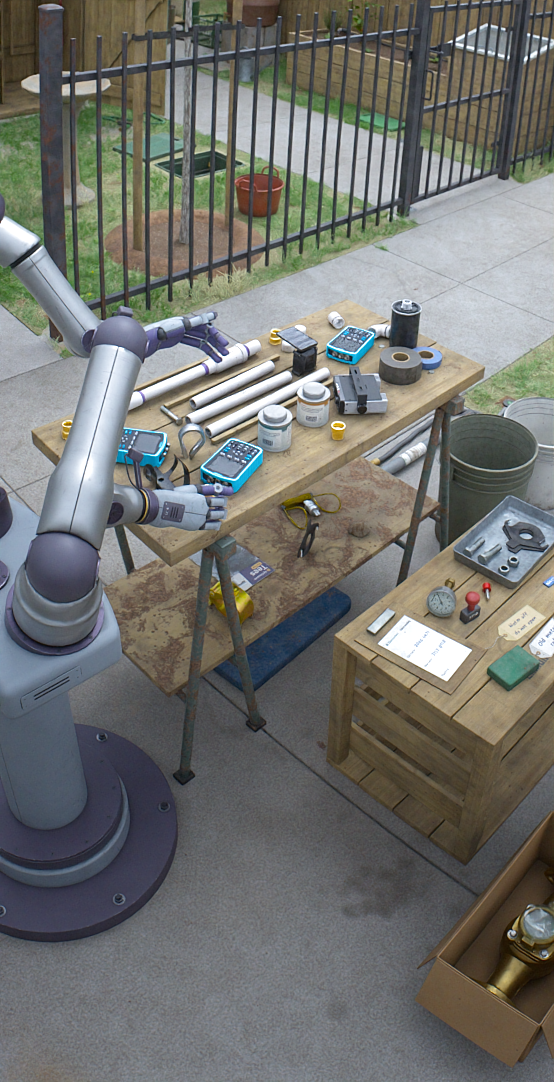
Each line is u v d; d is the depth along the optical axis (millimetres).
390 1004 1317
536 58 6064
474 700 1620
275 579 2122
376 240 4938
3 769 1417
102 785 1591
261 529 2296
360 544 2288
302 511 2389
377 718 1782
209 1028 1222
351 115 7263
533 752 1937
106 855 1478
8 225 1482
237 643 1807
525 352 3918
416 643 1750
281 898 1518
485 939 1467
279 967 1367
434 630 1792
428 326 4062
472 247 4969
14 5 6807
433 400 2164
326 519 2369
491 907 1472
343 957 1405
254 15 8292
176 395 2042
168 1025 1213
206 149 6100
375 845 1671
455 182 5687
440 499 2410
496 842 1703
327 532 2318
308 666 2161
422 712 1684
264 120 6835
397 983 1361
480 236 5129
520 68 5908
